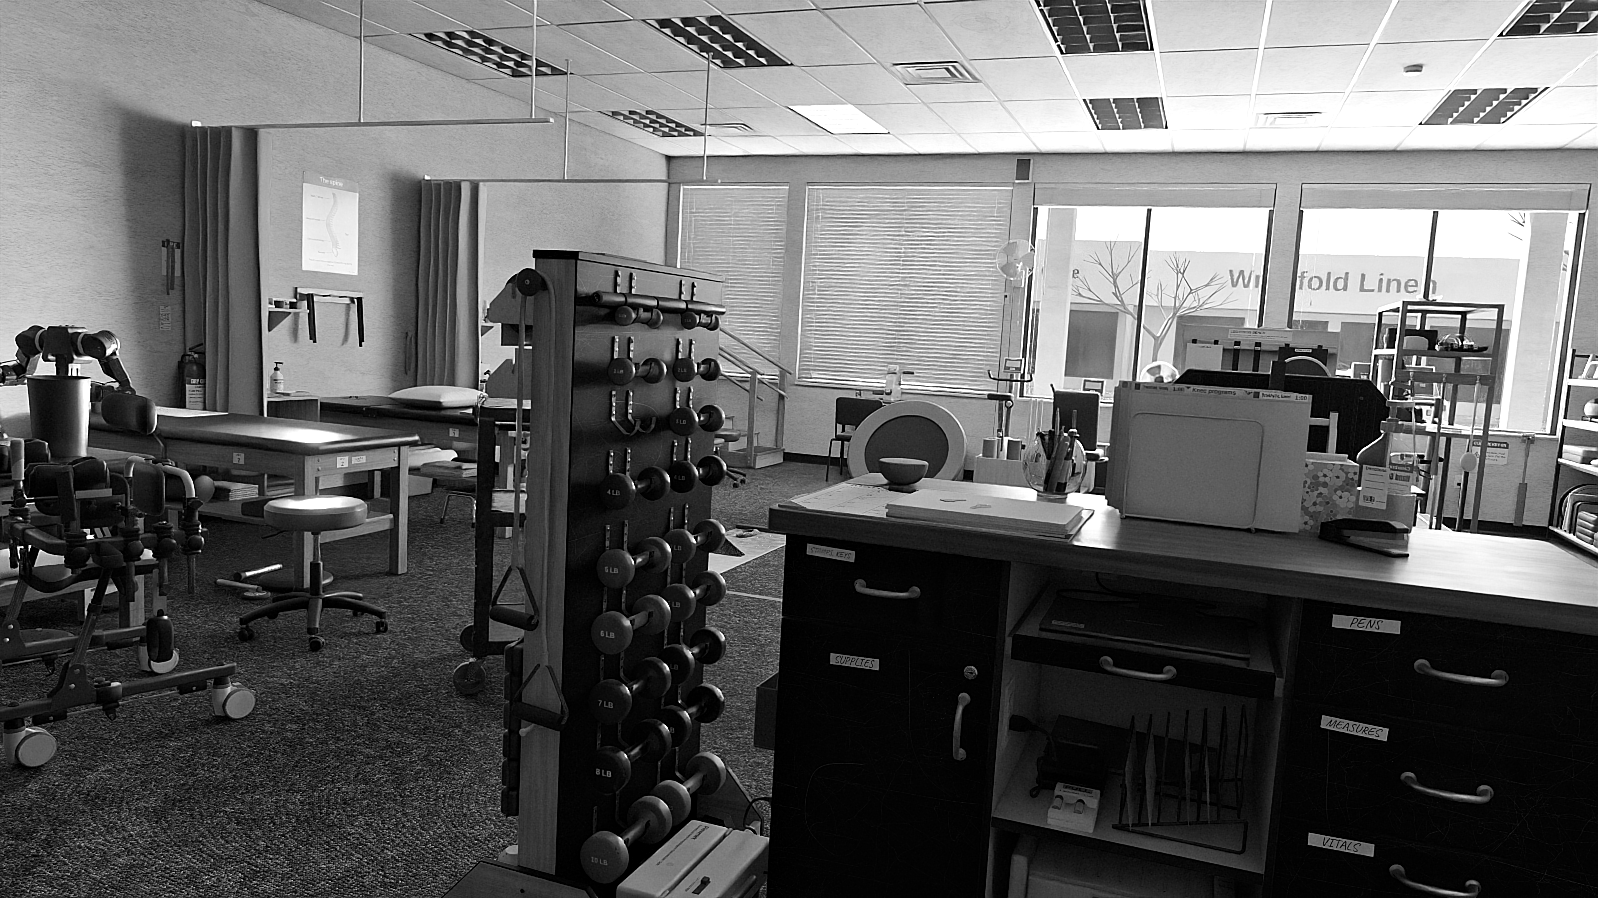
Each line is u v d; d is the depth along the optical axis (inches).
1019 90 309.73
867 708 72.14
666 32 271.45
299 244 282.04
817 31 261.46
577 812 83.28
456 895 84.05
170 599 192.33
